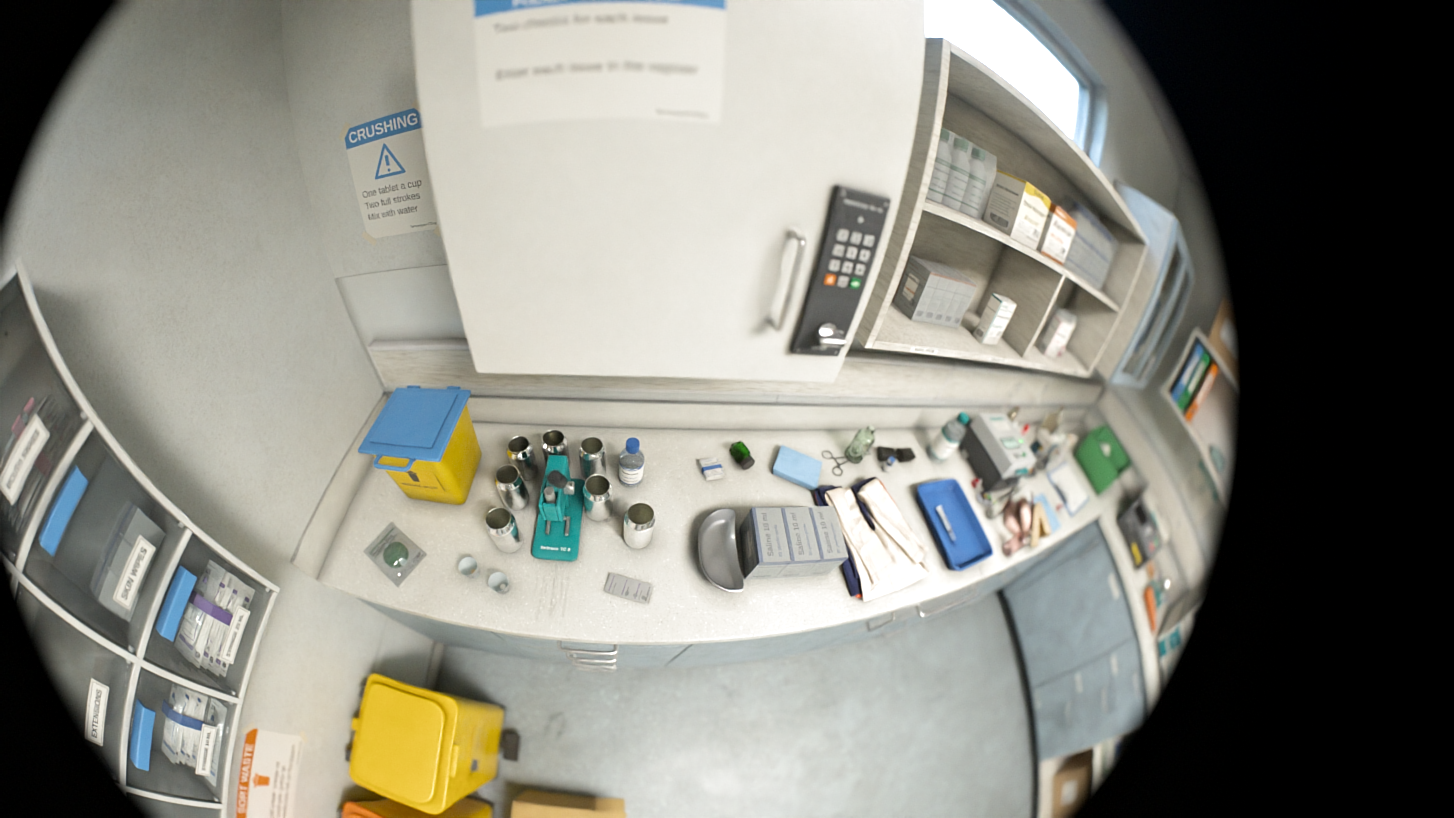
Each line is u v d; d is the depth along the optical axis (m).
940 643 1.044
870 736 0.821
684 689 1.142
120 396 0.207
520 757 0.915
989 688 0.740
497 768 0.857
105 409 0.176
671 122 0.315
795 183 0.344
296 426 0.649
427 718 0.622
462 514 0.822
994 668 0.807
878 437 0.981
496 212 0.390
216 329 0.414
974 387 0.829
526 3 0.226
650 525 0.700
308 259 0.647
